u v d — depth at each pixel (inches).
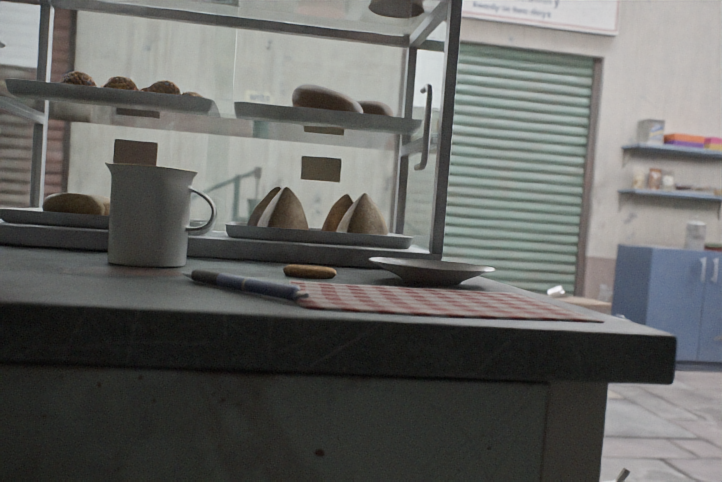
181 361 14.00
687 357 181.91
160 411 14.87
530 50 192.58
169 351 13.95
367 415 15.60
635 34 194.45
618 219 196.49
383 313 15.61
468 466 16.05
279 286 16.61
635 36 194.48
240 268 24.89
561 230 196.31
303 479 15.44
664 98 196.83
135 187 22.20
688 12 196.67
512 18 186.08
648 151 196.38
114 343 13.78
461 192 191.10
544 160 194.47
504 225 193.54
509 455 16.19
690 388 161.92
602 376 15.48
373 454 15.67
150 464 14.90
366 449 15.64
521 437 16.22
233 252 28.78
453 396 15.90
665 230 198.98
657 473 101.09
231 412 15.11
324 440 15.47
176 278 19.90
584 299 185.98
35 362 14.56
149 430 14.86
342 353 14.52
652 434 120.99
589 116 195.89
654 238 198.55
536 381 16.35
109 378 14.67
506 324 15.42
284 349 14.32
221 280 18.20
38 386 14.45
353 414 15.55
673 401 147.23
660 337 15.69
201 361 14.06
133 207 22.24
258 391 15.18
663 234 198.94
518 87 192.19
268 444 15.28
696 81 198.13
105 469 14.75
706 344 182.60
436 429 15.88
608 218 195.99
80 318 13.65
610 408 137.15
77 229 27.79
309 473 15.46
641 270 183.37
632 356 15.57
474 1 184.19
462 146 191.10
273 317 14.29
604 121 194.29
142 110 30.71
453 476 16.00
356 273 26.53
